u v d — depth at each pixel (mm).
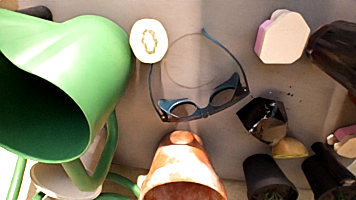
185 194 376
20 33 148
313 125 362
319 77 309
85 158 311
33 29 162
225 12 265
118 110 366
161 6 265
